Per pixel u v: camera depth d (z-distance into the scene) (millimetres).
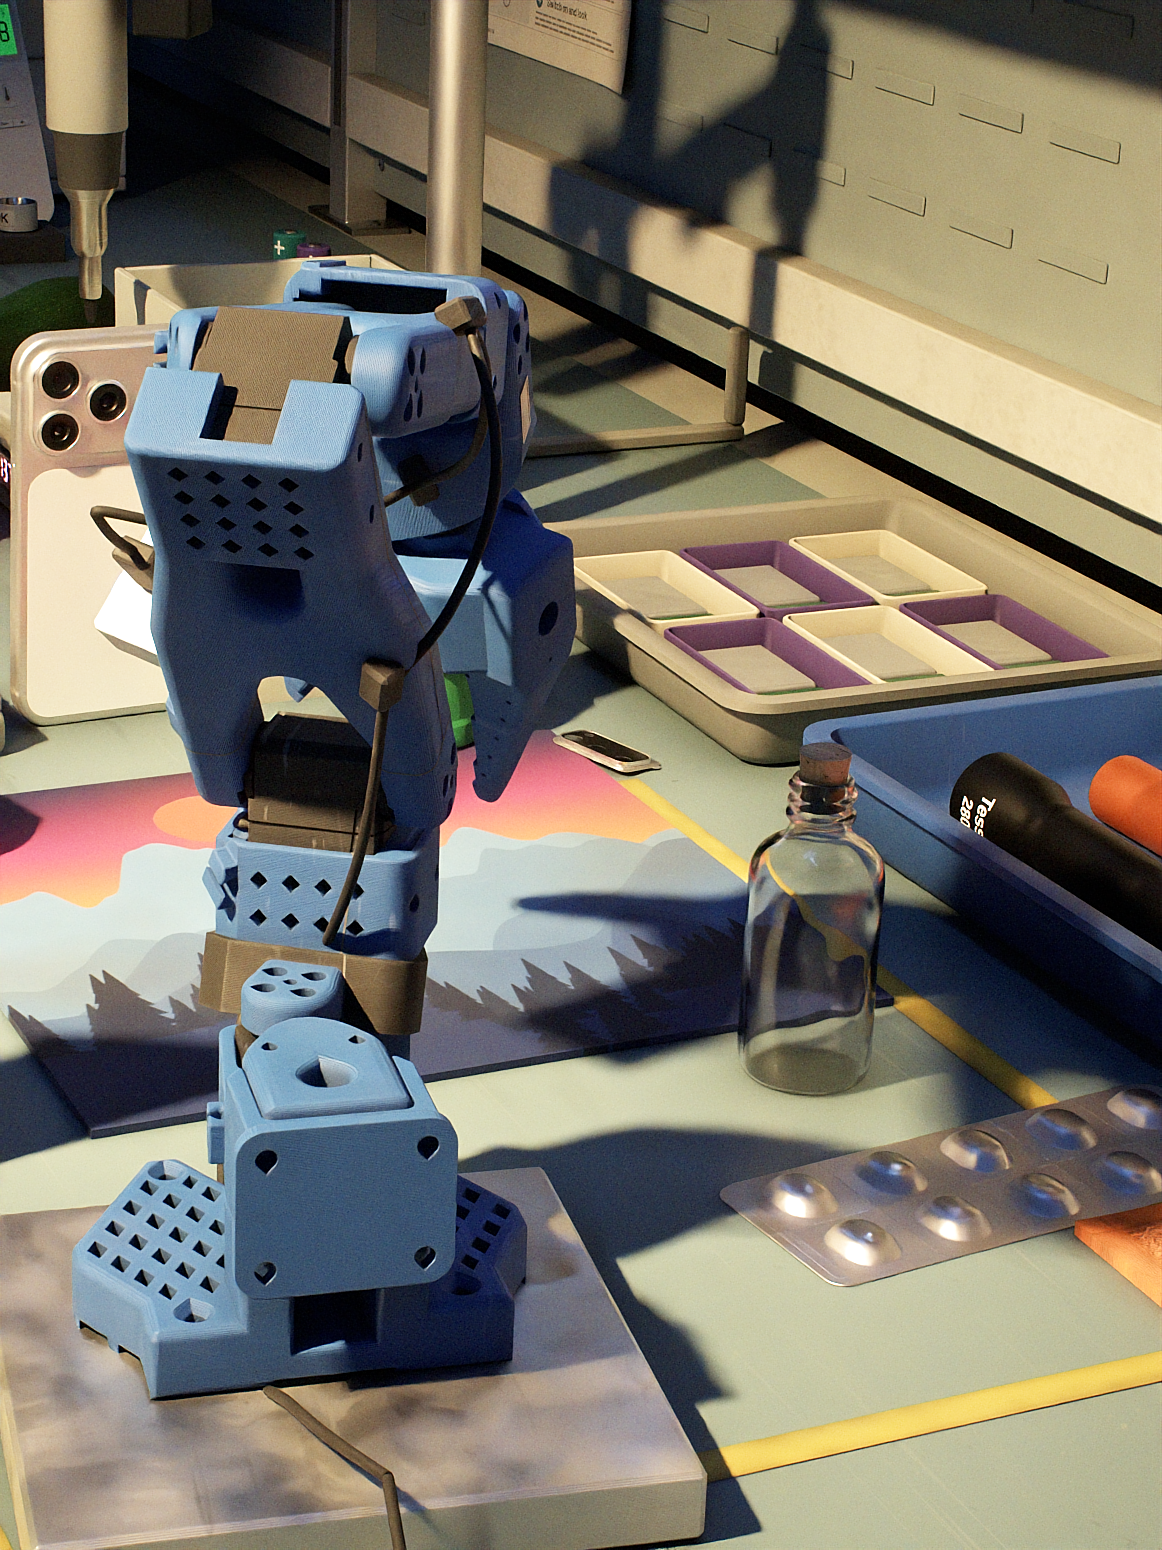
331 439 702
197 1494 727
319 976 807
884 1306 852
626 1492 739
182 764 1201
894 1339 837
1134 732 1217
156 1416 755
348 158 2117
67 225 2091
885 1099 965
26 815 1141
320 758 799
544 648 915
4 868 1096
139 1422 753
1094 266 1397
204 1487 729
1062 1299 859
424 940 822
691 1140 935
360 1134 741
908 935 1079
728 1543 749
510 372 858
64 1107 940
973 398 1461
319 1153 740
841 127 1579
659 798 1186
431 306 830
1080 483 1392
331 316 729
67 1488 727
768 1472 777
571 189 1813
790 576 1414
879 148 1549
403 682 757
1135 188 1367
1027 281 1448
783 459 1642
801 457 1647
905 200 1529
